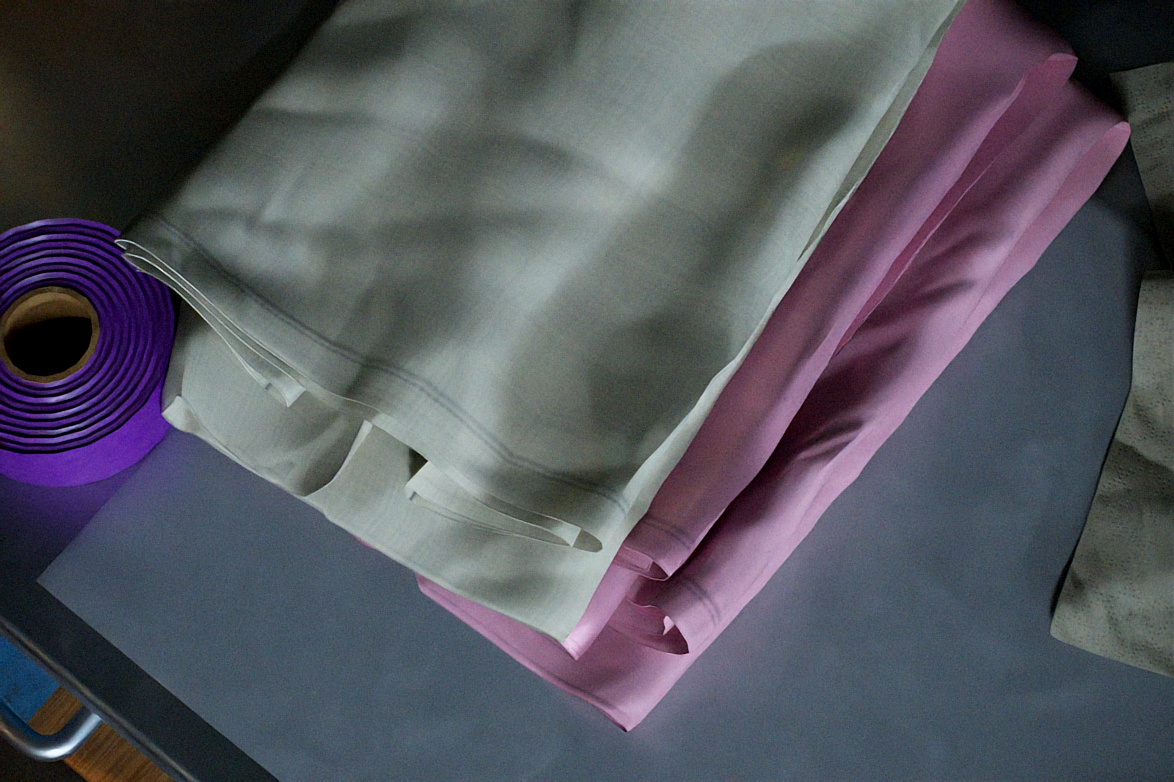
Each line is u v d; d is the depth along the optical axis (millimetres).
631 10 1032
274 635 988
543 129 1016
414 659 981
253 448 995
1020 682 962
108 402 995
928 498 990
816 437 972
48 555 1006
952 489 991
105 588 999
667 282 1002
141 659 988
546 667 972
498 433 980
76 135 1071
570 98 1020
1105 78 1050
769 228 991
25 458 991
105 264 1016
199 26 1086
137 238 998
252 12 1087
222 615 992
